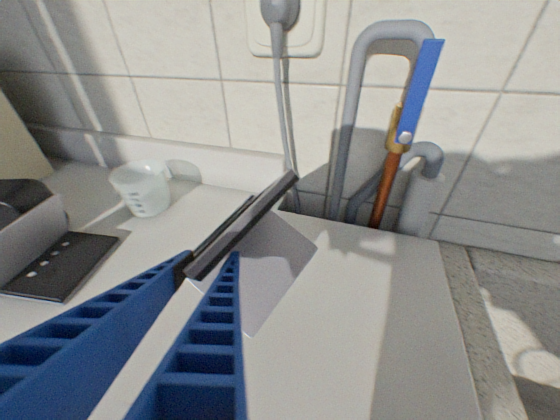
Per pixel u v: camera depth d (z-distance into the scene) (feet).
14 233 0.734
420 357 0.612
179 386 0.174
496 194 0.931
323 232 0.980
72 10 1.050
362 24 0.765
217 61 0.977
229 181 1.239
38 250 0.853
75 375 0.209
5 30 1.228
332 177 1.116
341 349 0.632
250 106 1.044
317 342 0.647
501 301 1.048
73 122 1.465
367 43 0.696
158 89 1.141
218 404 0.176
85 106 1.356
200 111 1.137
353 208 1.103
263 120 1.062
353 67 0.740
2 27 1.223
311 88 0.923
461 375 0.580
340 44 0.814
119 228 1.030
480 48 0.711
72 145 1.482
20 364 0.213
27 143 1.302
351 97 0.791
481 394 0.655
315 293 0.763
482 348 0.745
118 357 0.264
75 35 1.116
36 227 0.806
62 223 0.919
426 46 0.607
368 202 1.131
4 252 0.725
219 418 0.178
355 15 0.758
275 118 1.039
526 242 1.002
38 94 1.421
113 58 1.122
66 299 0.753
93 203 1.180
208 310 0.266
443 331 0.661
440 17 0.700
